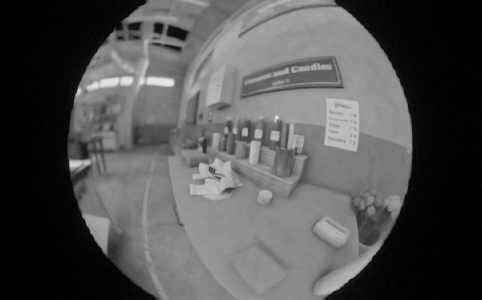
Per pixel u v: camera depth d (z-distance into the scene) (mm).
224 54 1137
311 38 282
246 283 51
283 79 530
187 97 3028
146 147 3428
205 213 231
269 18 431
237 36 887
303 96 465
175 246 446
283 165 370
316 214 217
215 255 111
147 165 1832
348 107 270
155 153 2883
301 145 456
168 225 650
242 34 797
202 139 1313
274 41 516
